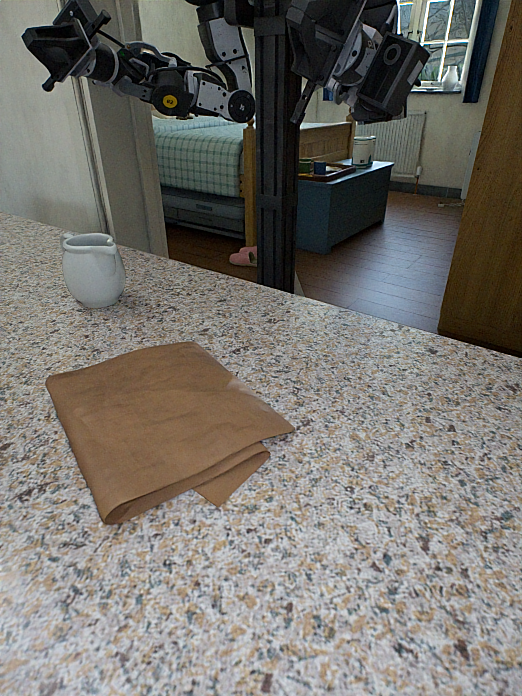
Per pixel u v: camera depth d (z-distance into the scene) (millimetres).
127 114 917
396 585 227
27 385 380
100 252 465
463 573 232
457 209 3970
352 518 262
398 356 415
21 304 520
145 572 234
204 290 551
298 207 2919
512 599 220
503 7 3524
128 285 567
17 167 1108
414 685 189
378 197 3362
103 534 254
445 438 320
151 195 1016
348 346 432
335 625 210
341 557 240
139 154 959
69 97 860
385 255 2932
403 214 3835
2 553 244
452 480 286
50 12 794
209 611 216
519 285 1770
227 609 217
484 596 221
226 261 2857
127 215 993
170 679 192
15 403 358
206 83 815
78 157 923
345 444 315
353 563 237
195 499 274
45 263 639
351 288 2468
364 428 329
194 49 4601
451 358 412
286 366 402
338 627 209
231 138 2799
